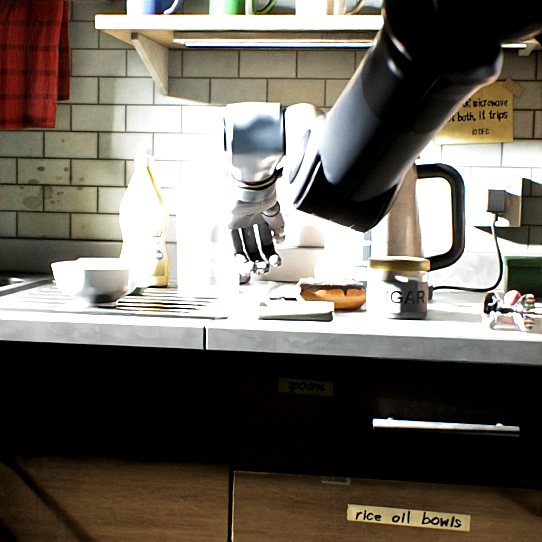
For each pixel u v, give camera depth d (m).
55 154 1.919
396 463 1.312
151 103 1.886
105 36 1.888
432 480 1.317
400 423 1.264
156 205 1.731
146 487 1.361
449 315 1.451
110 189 1.910
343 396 1.314
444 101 0.799
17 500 1.387
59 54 1.879
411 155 0.881
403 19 0.750
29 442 1.378
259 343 1.293
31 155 1.926
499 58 0.757
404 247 1.589
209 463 1.346
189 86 1.874
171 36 1.715
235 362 1.351
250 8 1.697
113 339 1.319
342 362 1.311
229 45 1.644
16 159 1.931
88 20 1.890
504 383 1.285
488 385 1.288
